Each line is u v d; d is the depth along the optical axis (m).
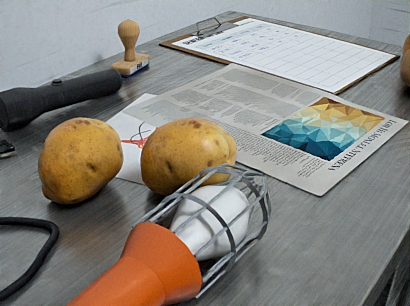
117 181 0.532
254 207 0.464
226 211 0.397
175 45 0.878
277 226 0.470
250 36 0.919
